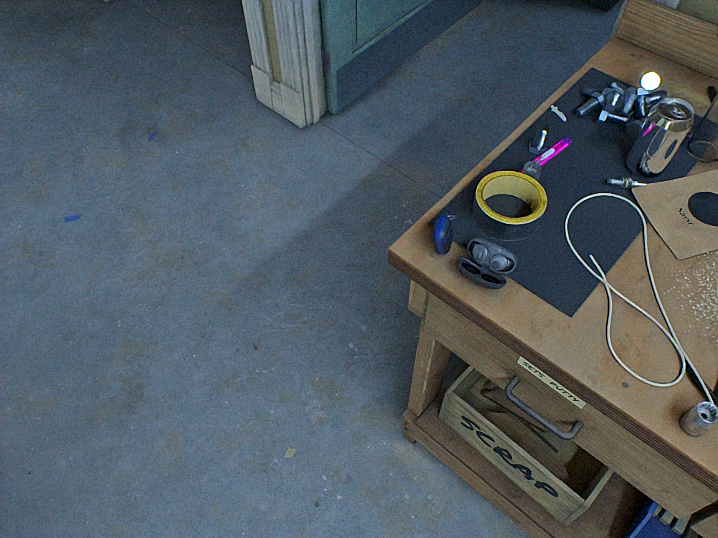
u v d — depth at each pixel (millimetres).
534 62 2610
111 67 2611
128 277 2001
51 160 2303
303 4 1992
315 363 1820
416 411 1494
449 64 2609
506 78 2554
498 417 1446
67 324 1903
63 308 1936
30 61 2634
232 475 1636
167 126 2405
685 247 958
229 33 2743
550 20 2776
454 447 1454
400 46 2506
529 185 982
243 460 1659
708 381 834
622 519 1362
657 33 1204
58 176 2257
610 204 1008
